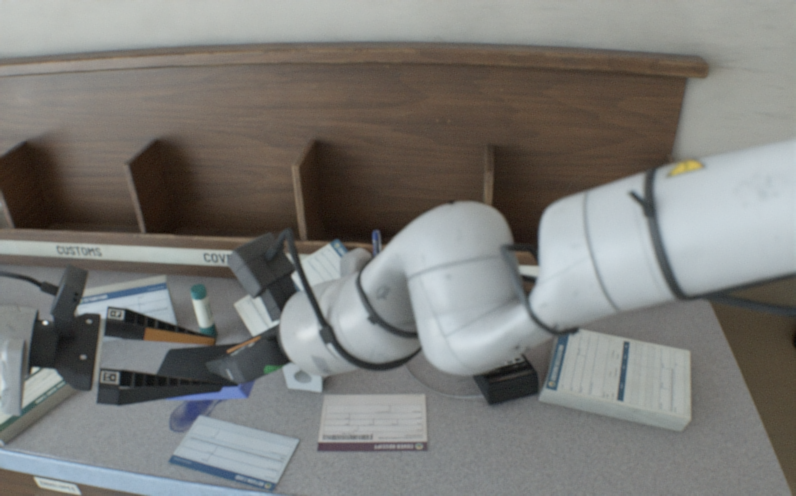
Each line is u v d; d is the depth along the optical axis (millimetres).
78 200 1169
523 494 696
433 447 760
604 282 305
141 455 749
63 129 1080
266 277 508
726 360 871
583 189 1026
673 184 286
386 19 919
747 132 939
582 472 719
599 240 301
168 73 996
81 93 1034
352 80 970
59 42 994
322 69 965
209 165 1089
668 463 721
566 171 1012
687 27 862
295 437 777
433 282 356
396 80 961
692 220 275
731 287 313
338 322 428
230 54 928
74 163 1120
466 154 1019
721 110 926
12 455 743
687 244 278
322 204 1107
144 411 813
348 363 454
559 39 902
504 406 815
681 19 857
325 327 431
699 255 277
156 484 722
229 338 943
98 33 979
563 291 316
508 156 1011
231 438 773
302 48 914
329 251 997
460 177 1044
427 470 730
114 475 727
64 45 997
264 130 1038
